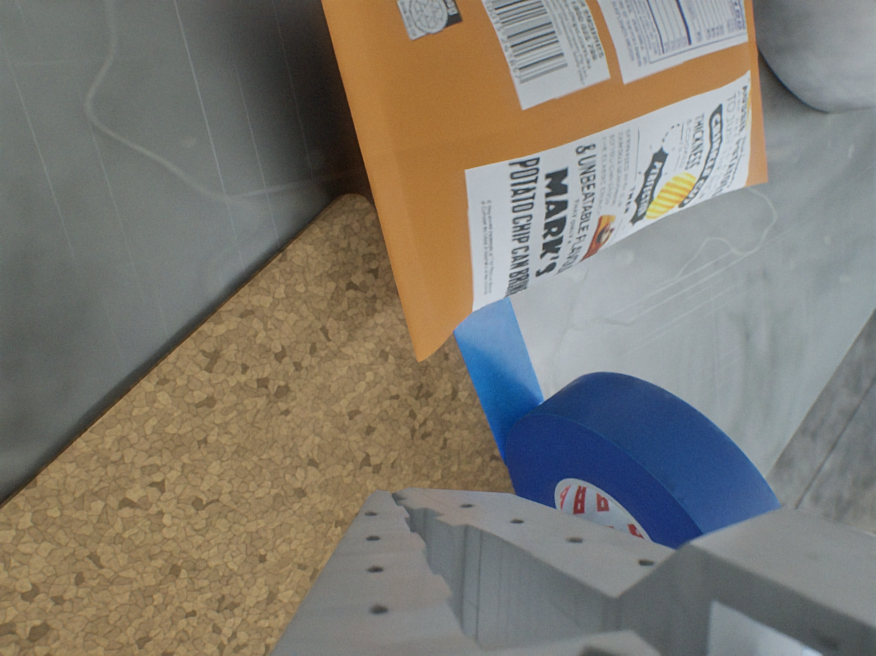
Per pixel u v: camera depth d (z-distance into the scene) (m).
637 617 0.063
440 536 0.091
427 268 0.176
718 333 0.295
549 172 0.173
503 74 0.162
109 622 0.166
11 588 0.154
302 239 0.181
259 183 0.177
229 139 0.172
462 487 0.222
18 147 0.148
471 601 0.089
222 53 0.168
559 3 0.168
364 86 0.158
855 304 0.357
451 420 0.216
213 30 0.167
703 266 0.283
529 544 0.081
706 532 0.157
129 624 0.169
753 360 0.312
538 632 0.077
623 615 0.064
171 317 0.170
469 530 0.089
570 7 0.169
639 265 0.262
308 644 0.058
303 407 0.187
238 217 0.176
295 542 0.191
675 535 0.167
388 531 0.087
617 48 0.175
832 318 0.346
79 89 0.153
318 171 0.186
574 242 0.192
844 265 0.346
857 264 0.353
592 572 0.072
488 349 0.220
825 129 0.321
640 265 0.262
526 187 0.171
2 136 0.146
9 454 0.154
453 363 0.213
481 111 0.162
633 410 0.177
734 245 0.293
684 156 0.203
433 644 0.058
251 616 0.186
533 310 0.235
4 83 0.145
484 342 0.218
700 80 0.195
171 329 0.170
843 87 0.283
